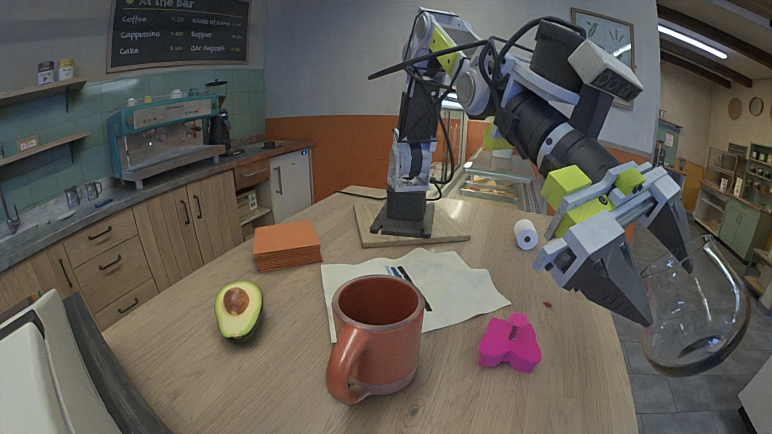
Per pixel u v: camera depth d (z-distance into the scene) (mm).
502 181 1705
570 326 357
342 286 280
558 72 181
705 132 3178
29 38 402
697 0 714
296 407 251
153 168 1166
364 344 224
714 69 1951
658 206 171
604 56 132
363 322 316
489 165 1927
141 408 119
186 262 1430
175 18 1283
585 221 149
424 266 493
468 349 336
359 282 293
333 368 211
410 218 652
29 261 499
